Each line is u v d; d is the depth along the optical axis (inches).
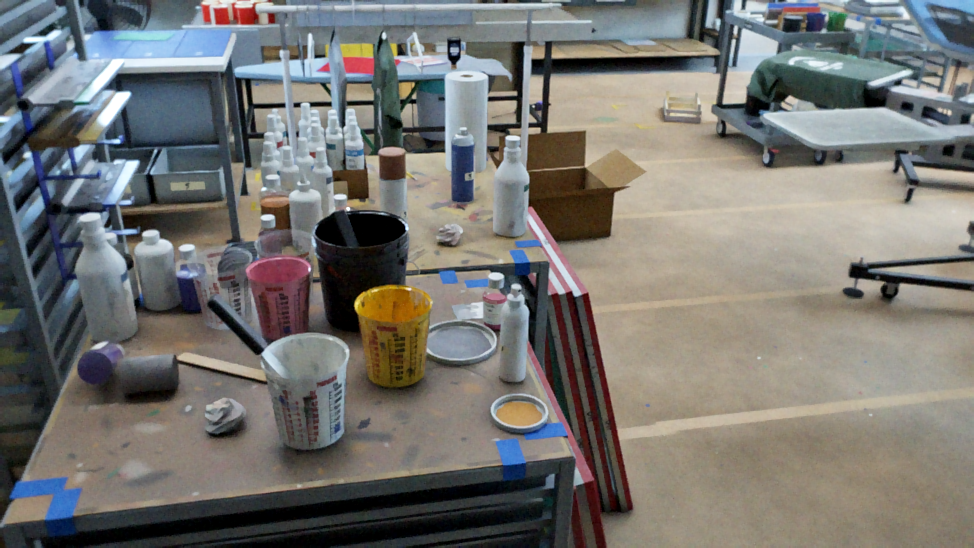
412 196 89.49
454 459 50.13
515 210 78.90
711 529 94.31
